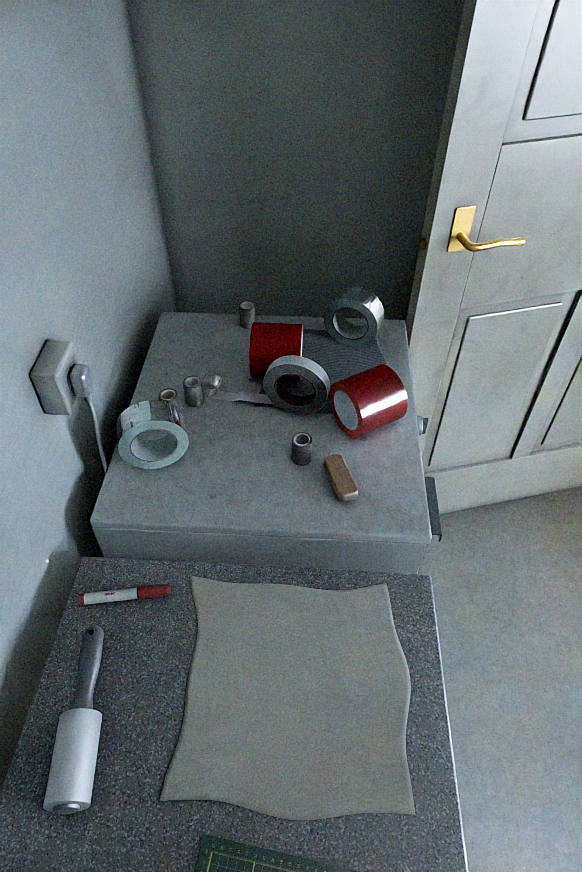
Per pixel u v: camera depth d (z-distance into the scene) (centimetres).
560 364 163.1
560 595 185.3
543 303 147.1
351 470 108.5
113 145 120.8
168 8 126.4
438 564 192.4
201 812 73.6
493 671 169.5
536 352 158.3
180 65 133.6
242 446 112.5
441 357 150.4
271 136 142.9
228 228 160.4
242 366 128.2
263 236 161.4
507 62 103.6
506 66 104.0
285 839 71.7
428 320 140.6
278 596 92.6
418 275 133.0
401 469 108.6
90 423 113.9
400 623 89.7
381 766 76.8
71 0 99.6
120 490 105.5
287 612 90.8
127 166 129.7
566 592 186.0
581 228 132.2
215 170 149.5
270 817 73.2
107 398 122.6
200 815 73.4
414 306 137.9
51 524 98.8
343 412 115.2
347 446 112.5
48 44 91.9
